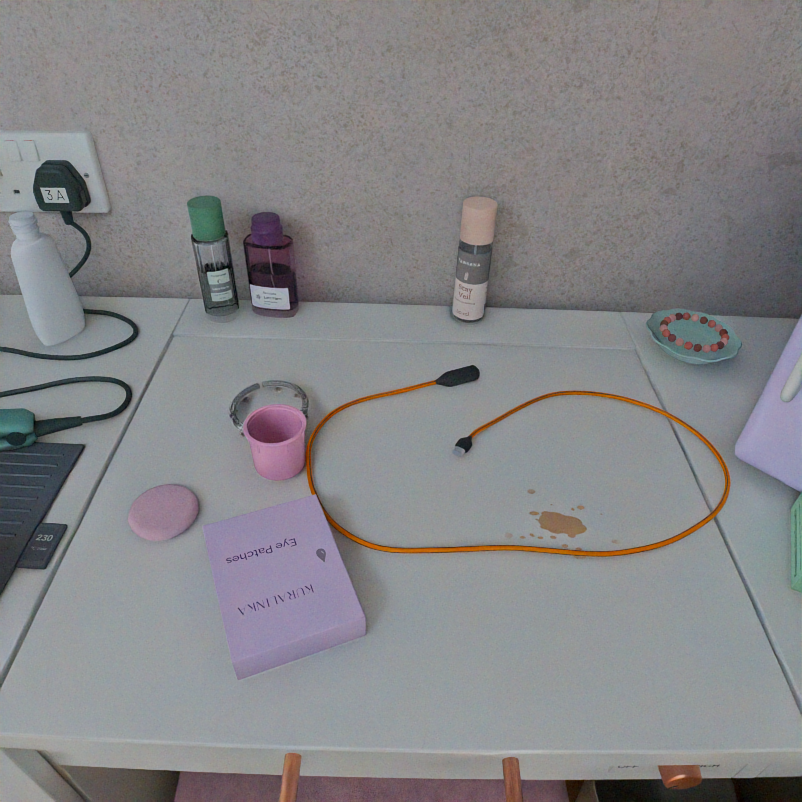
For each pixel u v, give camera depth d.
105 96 0.595
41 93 0.592
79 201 0.632
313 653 0.394
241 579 0.408
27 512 0.468
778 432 0.489
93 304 0.704
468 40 0.563
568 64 0.575
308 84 0.588
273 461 0.490
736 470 0.532
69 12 0.547
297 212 0.672
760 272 0.713
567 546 0.465
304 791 0.603
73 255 0.706
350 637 0.400
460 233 0.638
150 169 0.642
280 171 0.643
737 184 0.646
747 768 0.437
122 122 0.611
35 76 0.582
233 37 0.562
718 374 0.638
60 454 0.515
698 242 0.690
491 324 0.695
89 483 0.498
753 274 0.715
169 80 0.586
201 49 0.568
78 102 0.598
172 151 0.630
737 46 0.561
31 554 0.439
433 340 0.668
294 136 0.620
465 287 0.663
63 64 0.575
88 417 0.535
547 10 0.546
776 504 0.503
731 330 0.670
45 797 0.436
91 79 0.584
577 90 0.589
